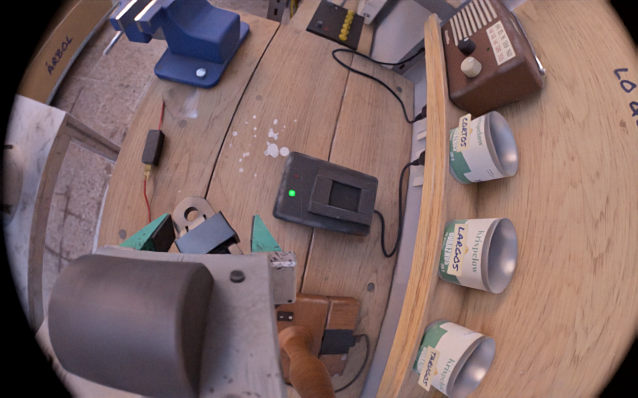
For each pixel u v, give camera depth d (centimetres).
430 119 22.1
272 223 30.5
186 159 26.6
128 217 22.1
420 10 50.3
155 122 25.0
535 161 16.0
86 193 72.5
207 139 28.1
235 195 29.0
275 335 5.3
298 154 28.3
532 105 16.6
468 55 19.4
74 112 68.5
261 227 13.5
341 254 33.9
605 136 8.7
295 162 27.9
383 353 32.1
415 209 37.4
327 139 35.5
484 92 18.8
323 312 28.5
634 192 6.0
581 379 5.2
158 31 21.1
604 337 5.3
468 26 19.3
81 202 70.3
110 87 81.3
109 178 80.5
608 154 8.5
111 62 80.5
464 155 18.4
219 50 25.0
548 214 13.8
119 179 22.0
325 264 32.7
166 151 25.5
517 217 17.0
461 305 19.9
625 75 5.7
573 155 12.0
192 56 25.9
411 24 54.5
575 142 11.8
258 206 30.0
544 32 13.8
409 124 43.2
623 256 6.2
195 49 24.3
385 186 38.7
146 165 23.0
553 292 11.2
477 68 17.4
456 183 21.2
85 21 50.9
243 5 122.3
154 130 23.2
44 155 16.8
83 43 59.2
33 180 15.1
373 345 33.9
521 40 14.0
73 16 38.9
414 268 18.9
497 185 20.2
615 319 5.1
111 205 21.0
